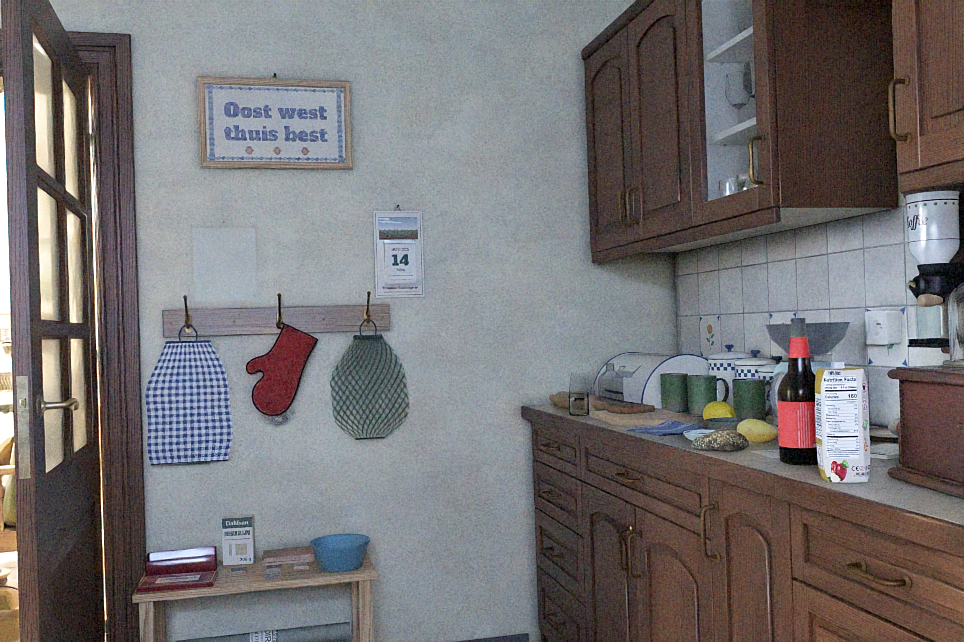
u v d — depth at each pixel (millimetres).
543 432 3018
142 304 2881
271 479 2970
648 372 2853
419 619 3081
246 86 2960
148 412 2824
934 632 1254
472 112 3150
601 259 3139
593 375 3244
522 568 3171
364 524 3041
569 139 3234
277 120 2982
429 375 3101
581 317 3236
